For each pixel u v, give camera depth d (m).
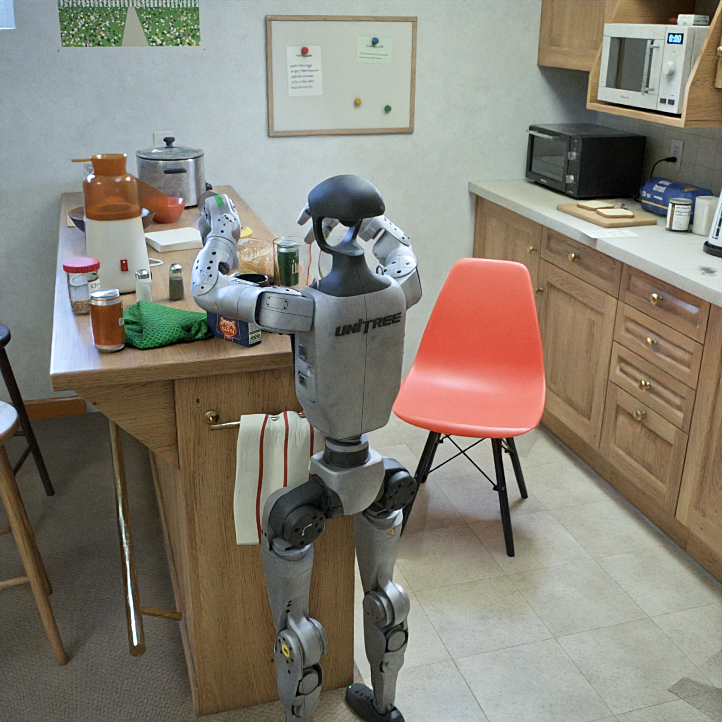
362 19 3.454
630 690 2.216
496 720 2.118
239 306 1.573
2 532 2.393
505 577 2.665
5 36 3.120
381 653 1.975
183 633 2.271
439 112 3.701
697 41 2.698
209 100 3.410
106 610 2.492
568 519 2.976
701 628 2.445
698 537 2.707
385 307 1.603
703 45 2.661
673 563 2.739
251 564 2.003
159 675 2.250
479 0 3.578
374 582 1.952
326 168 3.645
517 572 2.689
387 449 3.441
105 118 3.321
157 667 2.278
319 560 2.054
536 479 3.231
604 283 2.963
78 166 3.355
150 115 3.365
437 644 2.376
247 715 2.125
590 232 2.970
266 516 1.735
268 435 1.815
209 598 2.003
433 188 3.817
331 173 3.659
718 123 2.762
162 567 2.691
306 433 1.826
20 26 3.122
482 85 3.714
